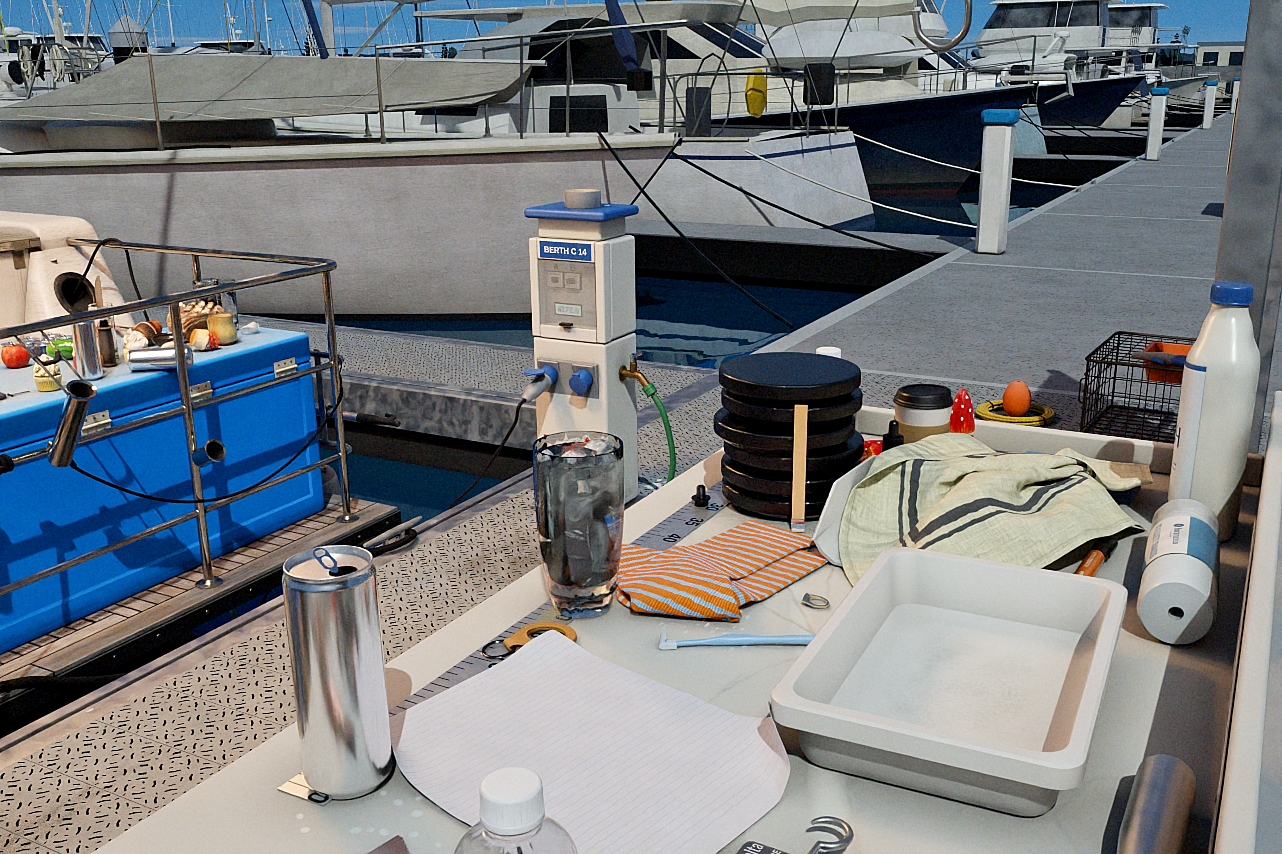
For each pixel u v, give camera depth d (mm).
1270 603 791
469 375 5498
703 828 738
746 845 677
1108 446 1399
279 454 3603
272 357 3519
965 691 896
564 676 927
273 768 810
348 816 757
